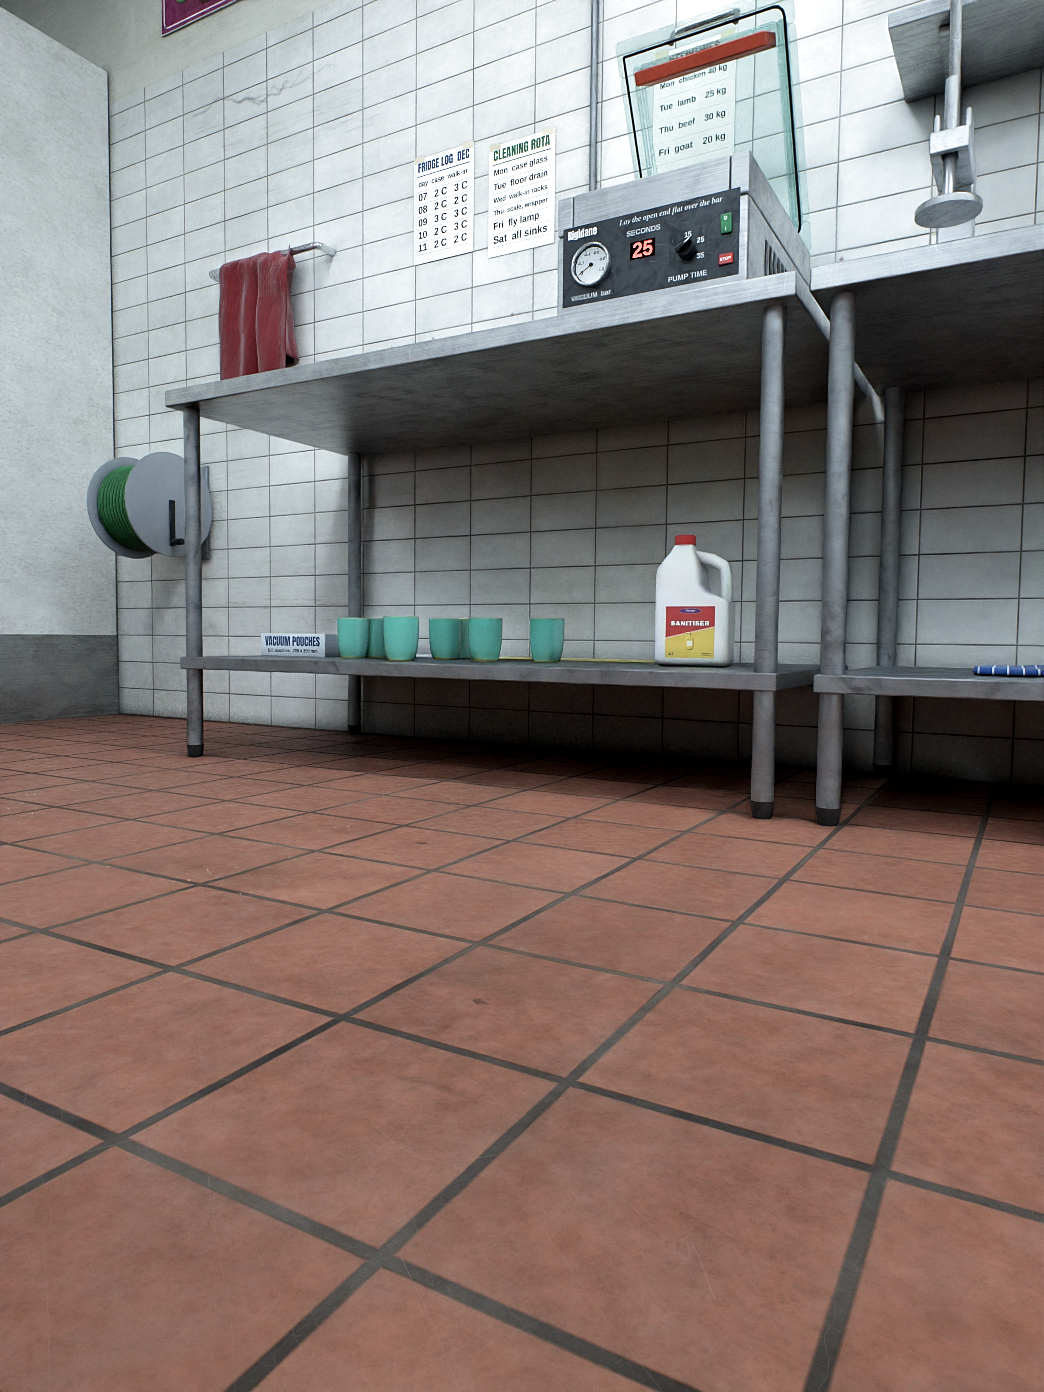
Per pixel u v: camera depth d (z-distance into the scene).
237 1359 0.378
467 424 2.332
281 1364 0.376
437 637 2.130
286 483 2.932
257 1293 0.416
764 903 1.039
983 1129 0.562
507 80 2.458
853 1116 0.576
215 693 3.145
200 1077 0.618
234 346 2.896
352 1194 0.490
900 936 0.928
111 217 3.303
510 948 0.880
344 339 2.784
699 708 2.269
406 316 2.663
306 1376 0.370
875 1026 0.711
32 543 3.095
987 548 1.931
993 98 1.887
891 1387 0.367
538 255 2.436
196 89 3.054
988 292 1.416
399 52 2.632
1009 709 1.925
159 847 1.282
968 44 1.772
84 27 3.333
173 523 2.936
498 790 1.787
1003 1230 0.466
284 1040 0.676
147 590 3.299
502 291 2.497
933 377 1.875
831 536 1.448
